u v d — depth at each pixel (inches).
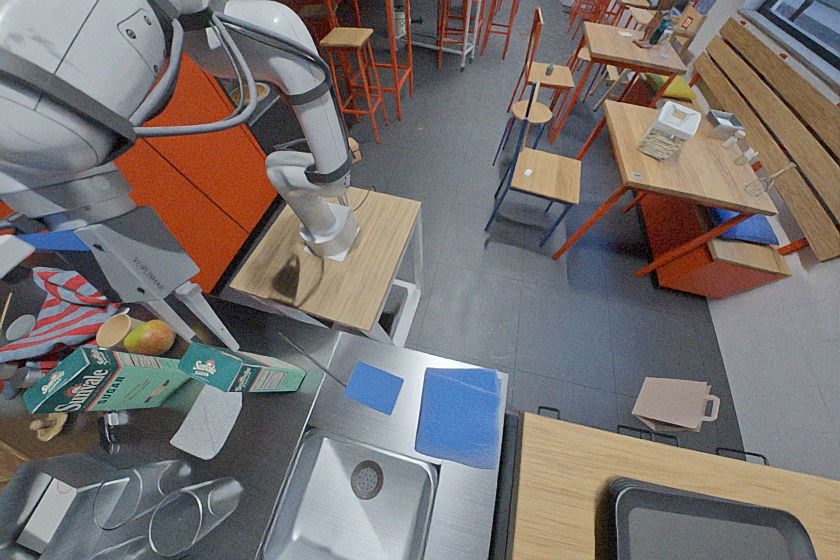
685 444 44.36
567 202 50.07
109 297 8.65
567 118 94.20
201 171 45.46
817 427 34.54
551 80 73.08
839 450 31.65
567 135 88.87
